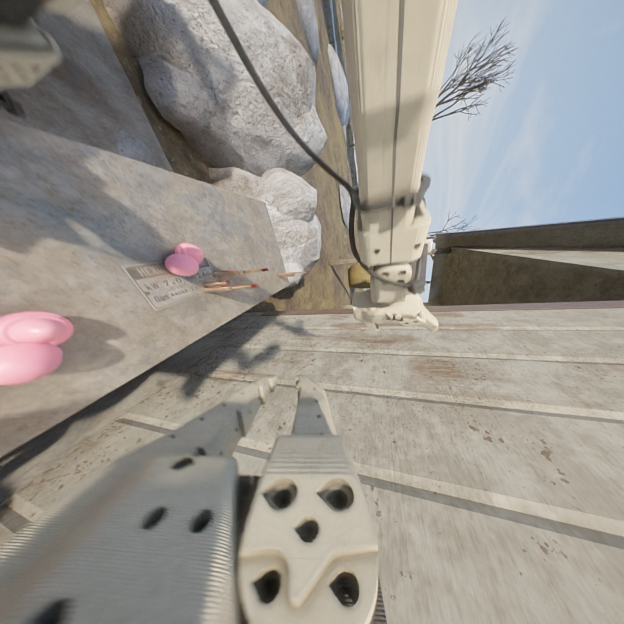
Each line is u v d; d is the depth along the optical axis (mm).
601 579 233
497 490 322
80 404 180
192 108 967
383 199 81
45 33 76
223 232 365
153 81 877
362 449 413
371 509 321
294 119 1228
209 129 1083
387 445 414
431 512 308
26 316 143
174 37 837
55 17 657
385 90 51
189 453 52
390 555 272
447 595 237
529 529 277
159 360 247
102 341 196
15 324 137
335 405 534
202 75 935
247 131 1153
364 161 69
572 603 221
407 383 574
